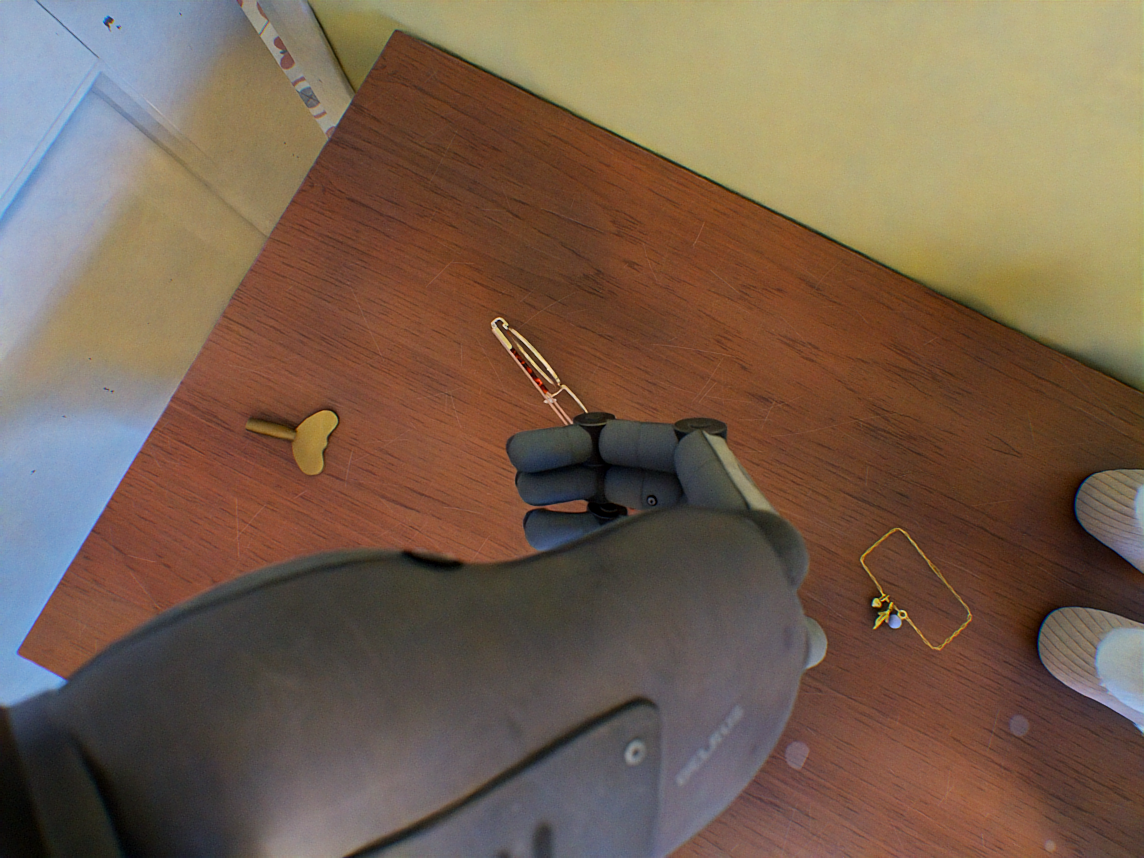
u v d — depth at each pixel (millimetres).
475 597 58
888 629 299
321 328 306
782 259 323
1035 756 295
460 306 311
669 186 326
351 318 308
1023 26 186
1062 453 316
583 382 309
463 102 327
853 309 321
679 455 132
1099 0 170
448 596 57
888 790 289
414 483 298
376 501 296
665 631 65
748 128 286
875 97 236
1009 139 225
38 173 332
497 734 52
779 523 87
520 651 56
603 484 164
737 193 341
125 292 417
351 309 308
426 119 324
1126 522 282
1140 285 263
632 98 306
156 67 352
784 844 284
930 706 295
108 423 460
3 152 297
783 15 221
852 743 291
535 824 53
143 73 347
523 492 158
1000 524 309
